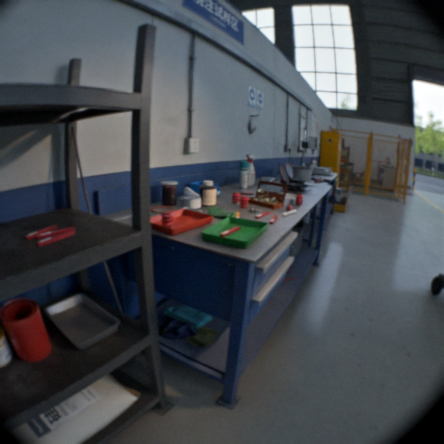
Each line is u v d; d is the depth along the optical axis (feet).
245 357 3.768
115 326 2.647
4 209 2.499
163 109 4.588
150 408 2.929
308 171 9.377
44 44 2.391
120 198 4.011
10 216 2.583
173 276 3.568
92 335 2.581
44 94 1.379
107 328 2.583
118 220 3.603
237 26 6.193
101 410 2.375
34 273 1.537
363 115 35.148
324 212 7.913
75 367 2.063
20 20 1.950
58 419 1.977
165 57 4.309
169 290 3.675
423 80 26.682
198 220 3.702
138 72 2.092
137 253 2.535
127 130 3.996
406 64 28.357
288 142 11.479
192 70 4.934
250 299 2.922
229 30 5.893
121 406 2.592
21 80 2.310
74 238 2.140
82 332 2.599
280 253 3.318
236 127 7.050
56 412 2.065
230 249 2.756
